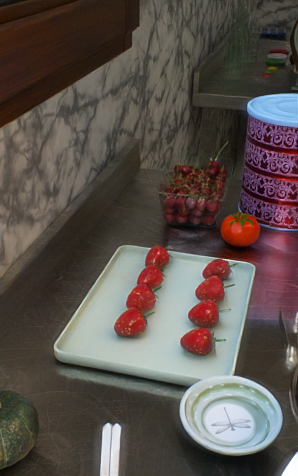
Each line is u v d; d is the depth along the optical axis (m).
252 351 0.682
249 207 0.975
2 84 0.619
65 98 0.837
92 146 0.971
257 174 0.939
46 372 0.644
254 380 0.640
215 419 0.577
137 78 1.175
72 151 0.888
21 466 0.537
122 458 0.545
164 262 0.817
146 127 1.293
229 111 2.687
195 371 0.645
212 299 0.744
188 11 1.550
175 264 0.845
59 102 0.819
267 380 0.640
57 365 0.654
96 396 0.613
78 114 0.892
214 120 1.742
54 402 0.605
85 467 0.536
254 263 0.859
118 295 0.772
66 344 0.681
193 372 0.644
